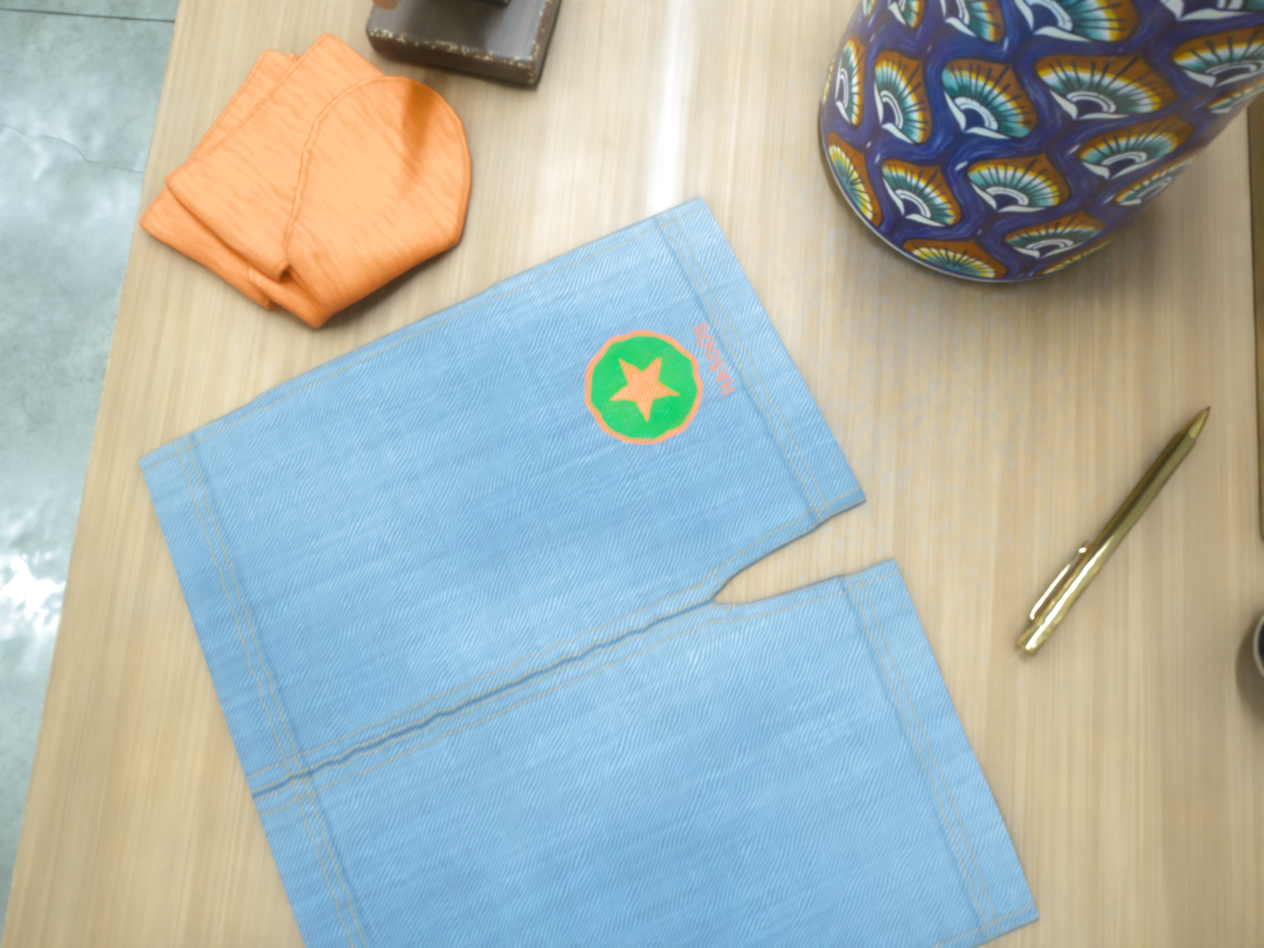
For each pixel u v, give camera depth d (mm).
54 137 1336
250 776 358
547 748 359
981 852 350
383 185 386
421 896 350
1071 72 260
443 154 392
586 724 360
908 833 350
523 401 383
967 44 281
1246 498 379
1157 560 374
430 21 393
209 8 417
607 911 349
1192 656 368
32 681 1206
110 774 360
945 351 389
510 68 395
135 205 1318
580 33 414
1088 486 380
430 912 349
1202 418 377
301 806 356
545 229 398
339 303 369
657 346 386
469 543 373
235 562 372
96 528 377
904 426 384
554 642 364
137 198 1320
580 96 409
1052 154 298
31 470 1253
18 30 1366
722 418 381
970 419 384
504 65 394
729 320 388
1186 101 261
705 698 359
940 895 349
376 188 385
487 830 354
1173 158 303
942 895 349
